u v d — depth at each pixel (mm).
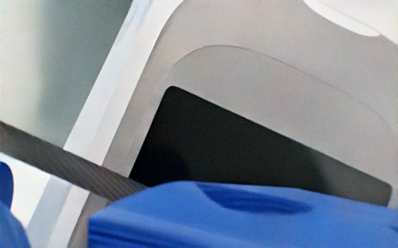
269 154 94
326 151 96
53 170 53
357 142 97
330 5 94
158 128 91
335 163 96
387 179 98
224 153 93
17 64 129
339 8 94
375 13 95
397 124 98
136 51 89
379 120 97
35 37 128
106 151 88
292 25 94
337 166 96
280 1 93
